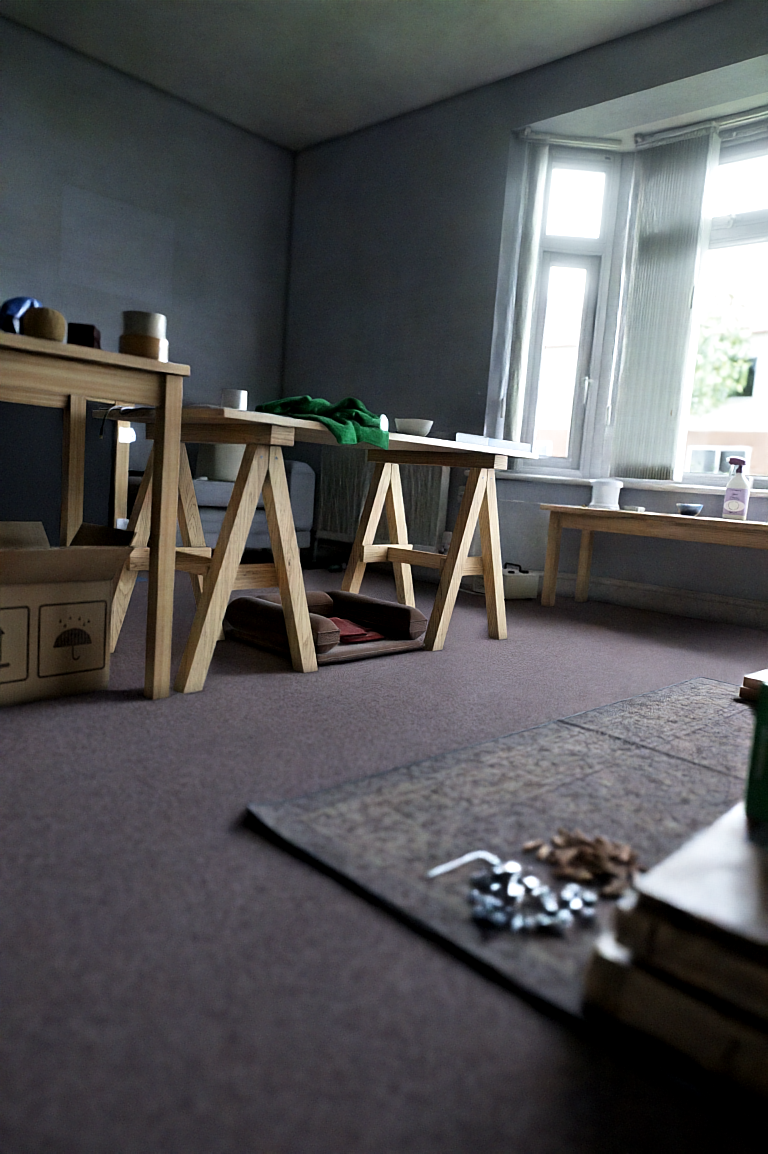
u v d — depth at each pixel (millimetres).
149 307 4130
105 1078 639
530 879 985
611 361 3866
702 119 3380
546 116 3493
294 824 1117
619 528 3268
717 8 2965
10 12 3390
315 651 2076
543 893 958
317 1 3154
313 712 1677
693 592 3500
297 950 834
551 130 3598
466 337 3845
